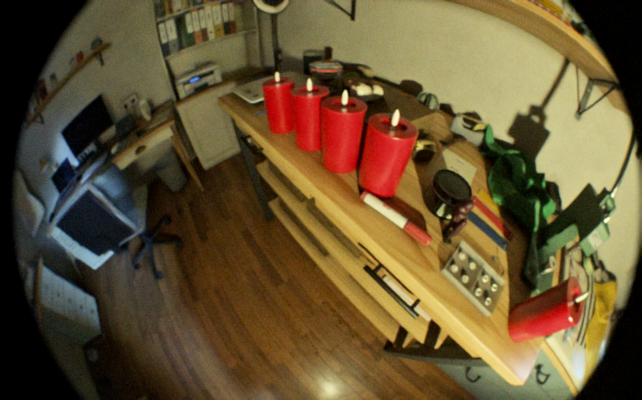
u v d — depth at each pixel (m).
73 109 0.463
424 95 0.474
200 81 1.120
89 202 0.416
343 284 0.973
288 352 0.849
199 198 1.482
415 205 0.334
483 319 0.201
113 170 0.780
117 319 0.725
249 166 0.954
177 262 1.120
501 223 0.306
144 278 0.998
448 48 0.451
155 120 0.954
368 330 0.934
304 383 0.738
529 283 0.212
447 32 0.409
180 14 0.661
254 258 1.190
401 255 0.276
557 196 0.317
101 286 0.838
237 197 1.493
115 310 0.764
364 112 0.290
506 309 0.202
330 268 1.027
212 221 1.348
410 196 0.346
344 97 0.287
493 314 0.203
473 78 0.453
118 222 0.600
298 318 0.976
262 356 0.821
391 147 0.253
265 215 1.330
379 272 0.686
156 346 0.715
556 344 0.117
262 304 1.013
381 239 0.293
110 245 0.607
